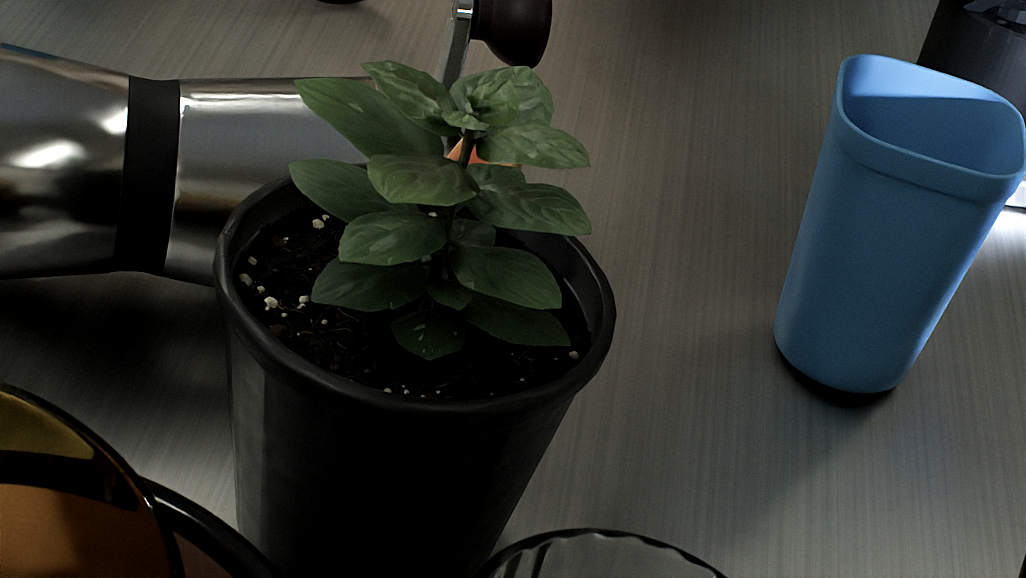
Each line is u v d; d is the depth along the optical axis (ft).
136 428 1.629
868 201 1.757
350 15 2.384
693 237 2.116
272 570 1.237
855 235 1.786
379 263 1.276
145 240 1.673
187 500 1.274
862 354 1.870
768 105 2.440
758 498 1.746
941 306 1.845
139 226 1.661
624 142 2.265
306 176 1.384
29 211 1.611
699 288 2.029
